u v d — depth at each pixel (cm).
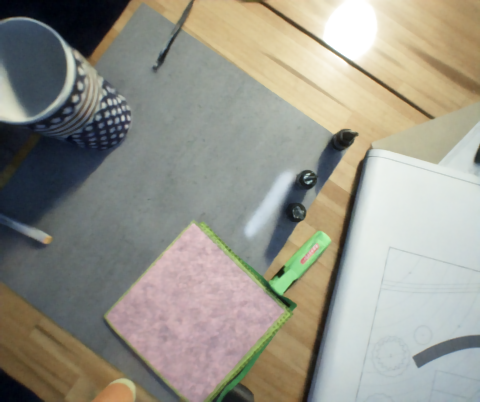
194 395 39.5
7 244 41.2
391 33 44.0
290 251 41.7
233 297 40.1
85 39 144.0
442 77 43.6
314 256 39.9
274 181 42.1
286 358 40.7
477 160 42.2
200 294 40.1
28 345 40.6
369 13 44.2
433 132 43.0
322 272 41.5
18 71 32.5
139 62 43.1
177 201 41.8
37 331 40.7
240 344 40.0
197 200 41.8
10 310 40.9
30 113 34.5
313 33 43.9
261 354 40.7
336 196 42.3
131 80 42.9
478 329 37.8
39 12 144.8
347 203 42.2
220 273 40.3
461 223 38.5
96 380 40.3
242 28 43.9
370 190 38.3
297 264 39.9
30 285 40.9
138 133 42.4
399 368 36.6
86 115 31.6
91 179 41.9
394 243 37.6
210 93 42.9
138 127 42.5
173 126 42.5
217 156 42.3
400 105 43.3
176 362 39.5
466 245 38.3
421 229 38.0
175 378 39.4
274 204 41.8
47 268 41.0
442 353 37.2
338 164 42.6
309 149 42.4
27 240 41.3
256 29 43.9
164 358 39.5
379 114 43.2
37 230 40.6
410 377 36.7
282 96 43.2
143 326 39.8
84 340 40.4
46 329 40.8
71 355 40.5
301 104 43.2
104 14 144.9
